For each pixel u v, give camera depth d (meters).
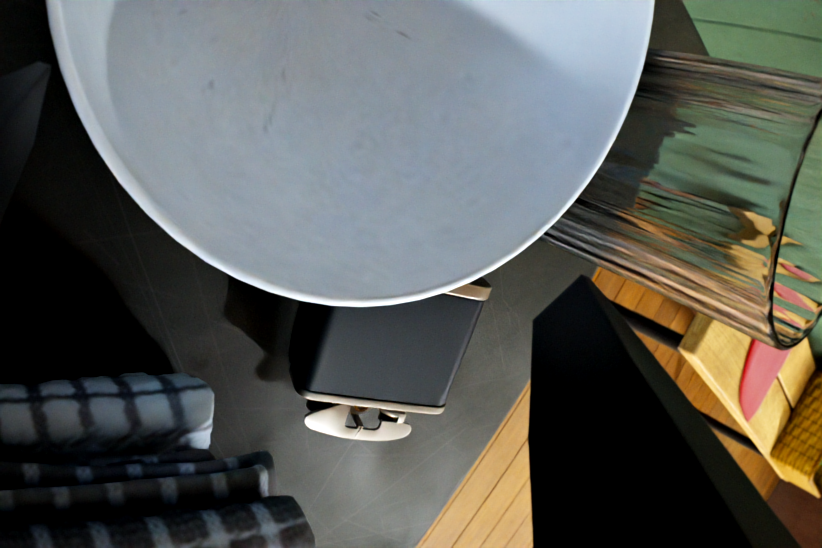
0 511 0.095
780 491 3.241
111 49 0.098
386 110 0.148
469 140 0.147
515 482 1.506
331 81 0.145
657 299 1.612
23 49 0.114
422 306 0.169
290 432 0.188
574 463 0.072
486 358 0.227
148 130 0.103
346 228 0.128
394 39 0.150
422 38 0.151
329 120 0.143
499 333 0.227
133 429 0.133
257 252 0.106
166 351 0.157
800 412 1.311
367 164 0.142
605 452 0.069
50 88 0.121
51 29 0.068
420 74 0.151
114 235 0.140
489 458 1.409
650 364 0.070
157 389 0.139
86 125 0.074
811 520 3.025
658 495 0.061
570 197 0.131
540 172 0.138
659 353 1.717
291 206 0.126
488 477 1.433
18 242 0.127
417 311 0.169
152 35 0.112
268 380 0.178
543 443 0.077
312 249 0.118
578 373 0.075
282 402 0.183
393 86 0.150
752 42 0.599
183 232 0.087
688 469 0.059
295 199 0.128
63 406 0.123
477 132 0.147
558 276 0.236
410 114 0.149
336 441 0.200
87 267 0.138
